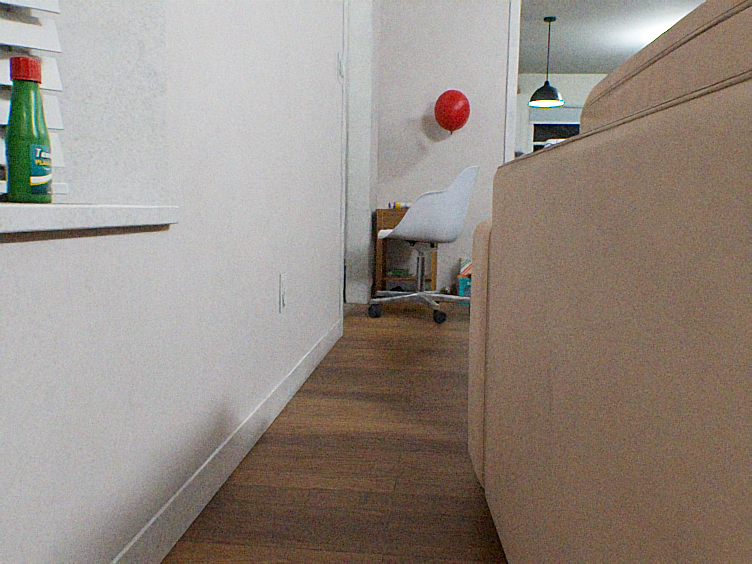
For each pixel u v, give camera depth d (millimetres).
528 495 847
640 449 479
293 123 2009
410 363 2566
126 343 975
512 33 4458
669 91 799
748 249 342
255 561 1115
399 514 1298
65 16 982
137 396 1016
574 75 8789
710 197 383
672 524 425
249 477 1459
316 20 2312
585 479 608
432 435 1755
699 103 409
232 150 1437
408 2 4507
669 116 450
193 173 1216
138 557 1017
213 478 1352
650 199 469
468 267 4501
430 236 3498
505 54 4487
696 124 403
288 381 2008
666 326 438
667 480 433
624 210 519
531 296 840
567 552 666
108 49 1025
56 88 935
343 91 2928
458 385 2259
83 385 860
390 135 4613
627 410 506
